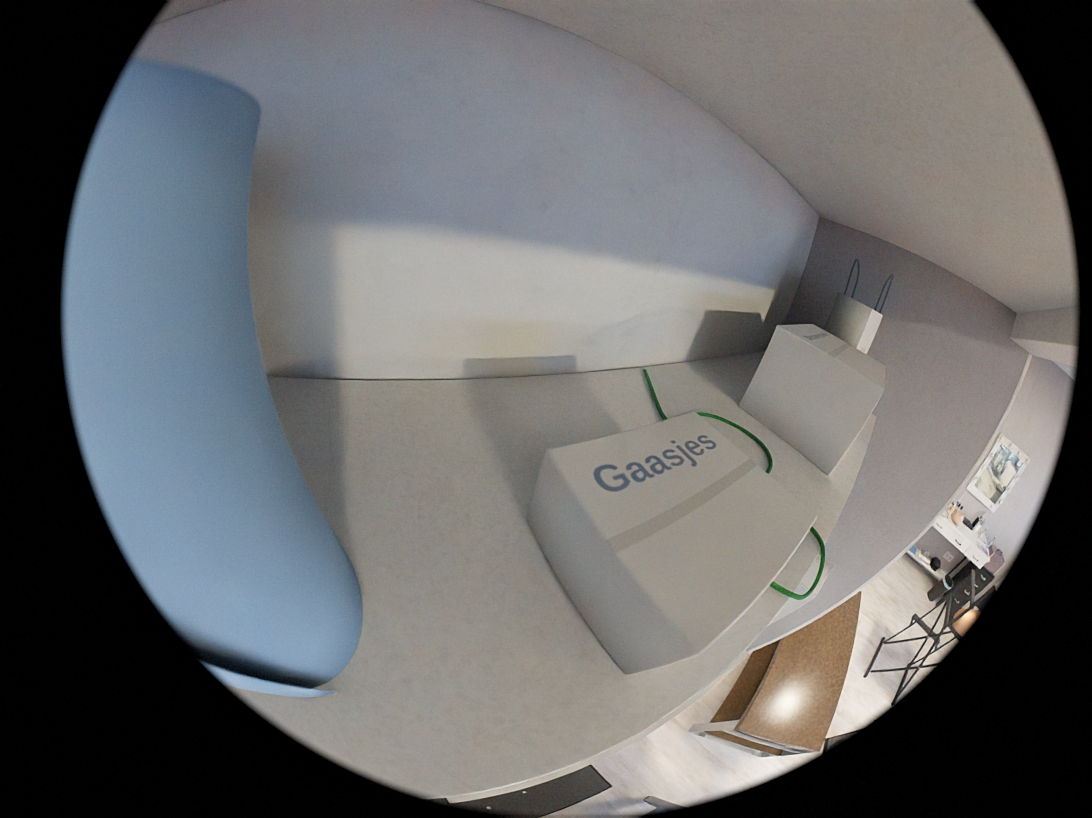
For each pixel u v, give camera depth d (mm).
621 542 101
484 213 242
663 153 295
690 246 369
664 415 306
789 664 480
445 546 134
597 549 105
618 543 100
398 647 66
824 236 537
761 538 104
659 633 68
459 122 201
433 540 135
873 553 299
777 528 109
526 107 218
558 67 212
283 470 55
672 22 147
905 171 158
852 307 382
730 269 432
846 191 314
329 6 99
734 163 349
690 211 346
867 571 288
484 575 124
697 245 375
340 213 186
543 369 340
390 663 55
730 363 501
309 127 144
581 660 84
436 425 225
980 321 198
